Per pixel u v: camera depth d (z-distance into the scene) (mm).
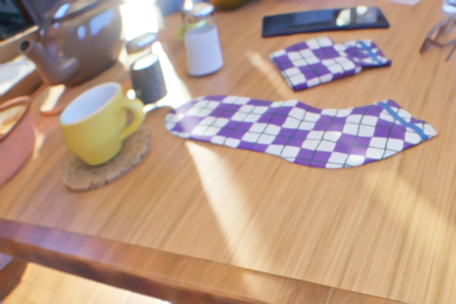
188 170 345
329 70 409
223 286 281
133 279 293
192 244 300
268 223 309
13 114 361
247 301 277
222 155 354
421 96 402
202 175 340
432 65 442
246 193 327
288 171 340
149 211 320
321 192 326
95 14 377
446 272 285
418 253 294
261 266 289
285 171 340
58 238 310
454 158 349
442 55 458
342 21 497
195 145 364
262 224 309
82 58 404
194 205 321
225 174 340
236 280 284
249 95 407
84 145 318
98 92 334
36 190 348
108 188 338
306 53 424
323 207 317
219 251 296
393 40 479
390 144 353
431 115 384
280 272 286
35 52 327
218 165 347
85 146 319
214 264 291
